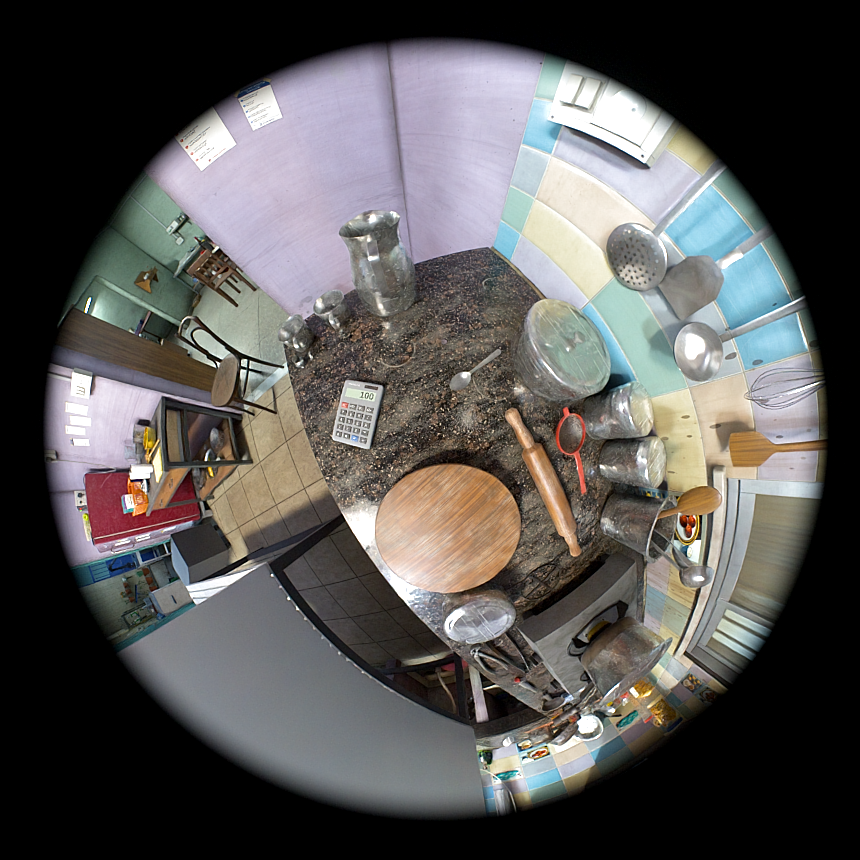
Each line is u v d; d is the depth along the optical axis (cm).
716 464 9.6
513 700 42.9
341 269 74.2
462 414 32.8
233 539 106.8
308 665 20.1
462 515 27.4
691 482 15.1
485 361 33.2
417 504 27.6
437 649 99.1
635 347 20.9
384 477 31.7
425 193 37.7
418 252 77.1
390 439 32.4
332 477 31.6
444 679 90.0
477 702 42.5
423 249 70.9
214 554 79.6
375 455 32.1
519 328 29.3
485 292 35.7
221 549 90.3
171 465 41.8
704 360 8.8
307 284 70.4
